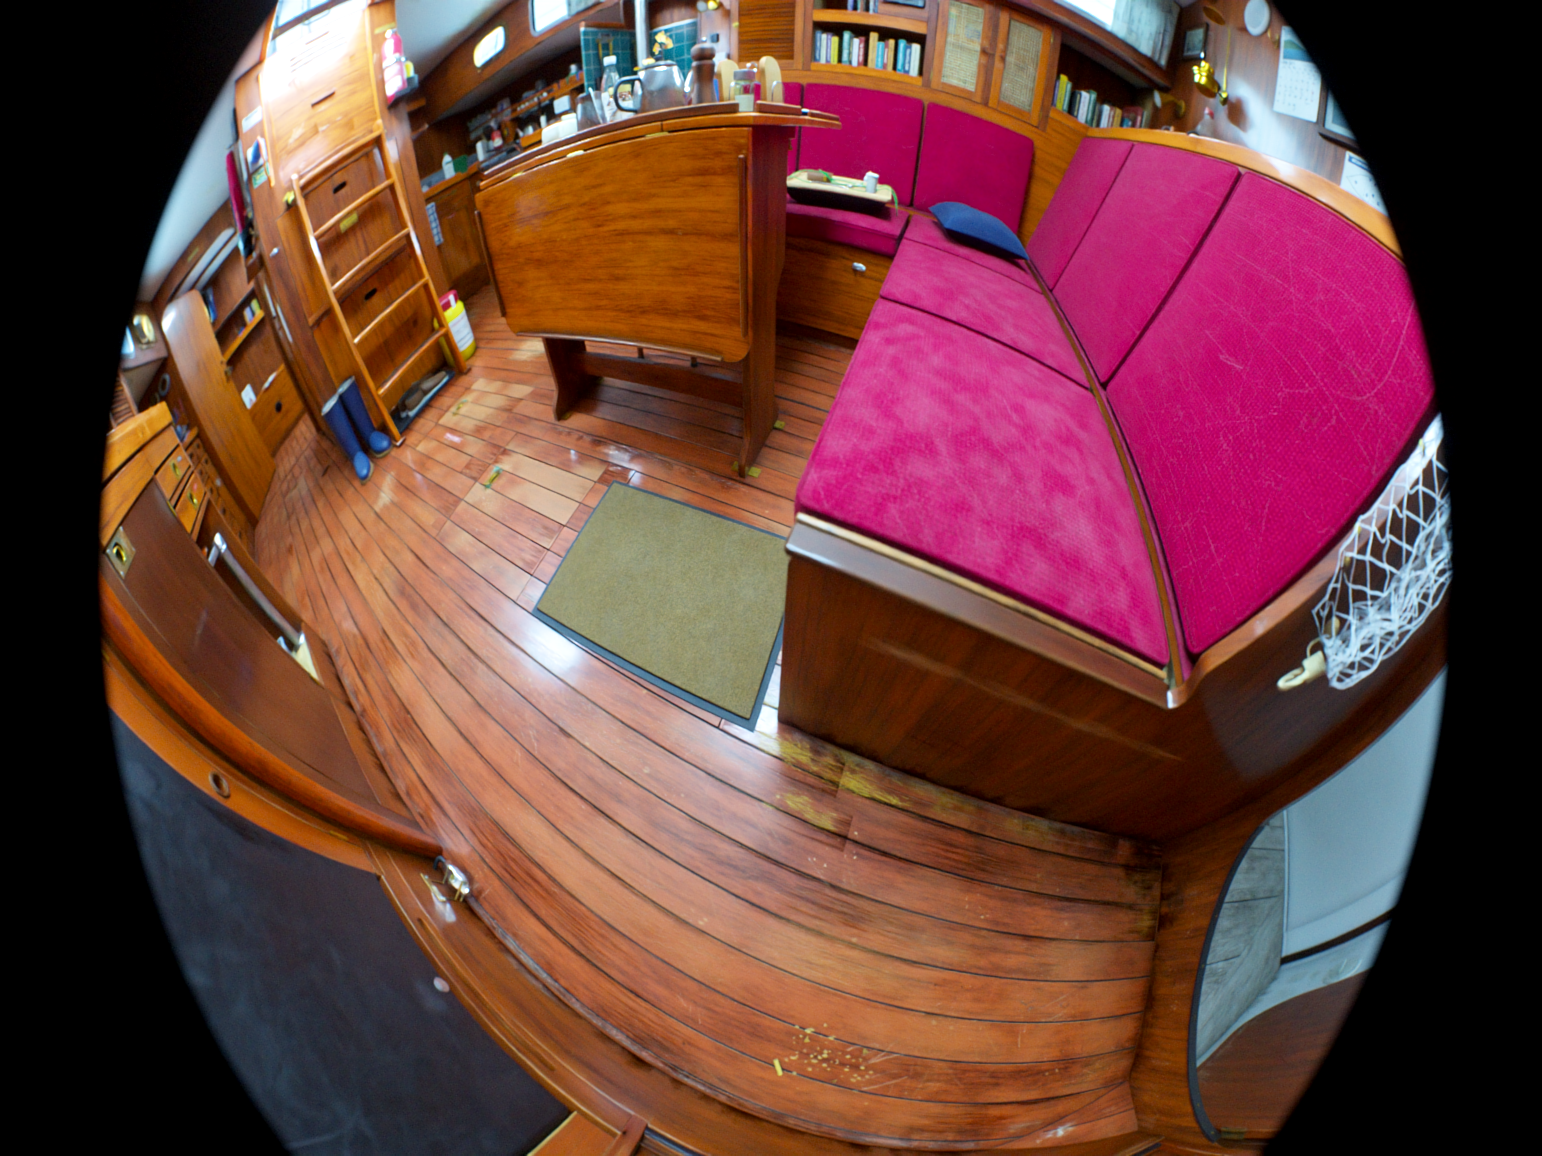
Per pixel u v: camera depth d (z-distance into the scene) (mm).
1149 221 431
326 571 849
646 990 466
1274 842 363
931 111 1070
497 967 380
